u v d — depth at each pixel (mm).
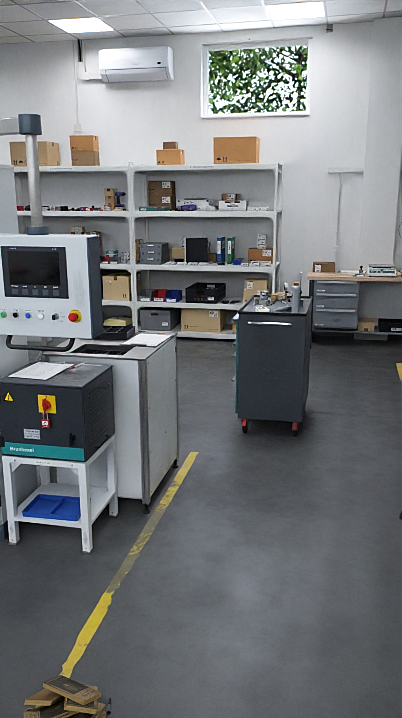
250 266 7591
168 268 7773
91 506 3408
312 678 2423
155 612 2800
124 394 3506
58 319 2770
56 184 8454
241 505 3744
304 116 7565
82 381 3113
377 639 2631
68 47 7983
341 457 4415
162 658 2528
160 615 2781
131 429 3550
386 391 5868
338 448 4569
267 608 2823
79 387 3031
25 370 3299
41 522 3274
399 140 7292
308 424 5043
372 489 3940
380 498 3825
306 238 7904
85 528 3220
